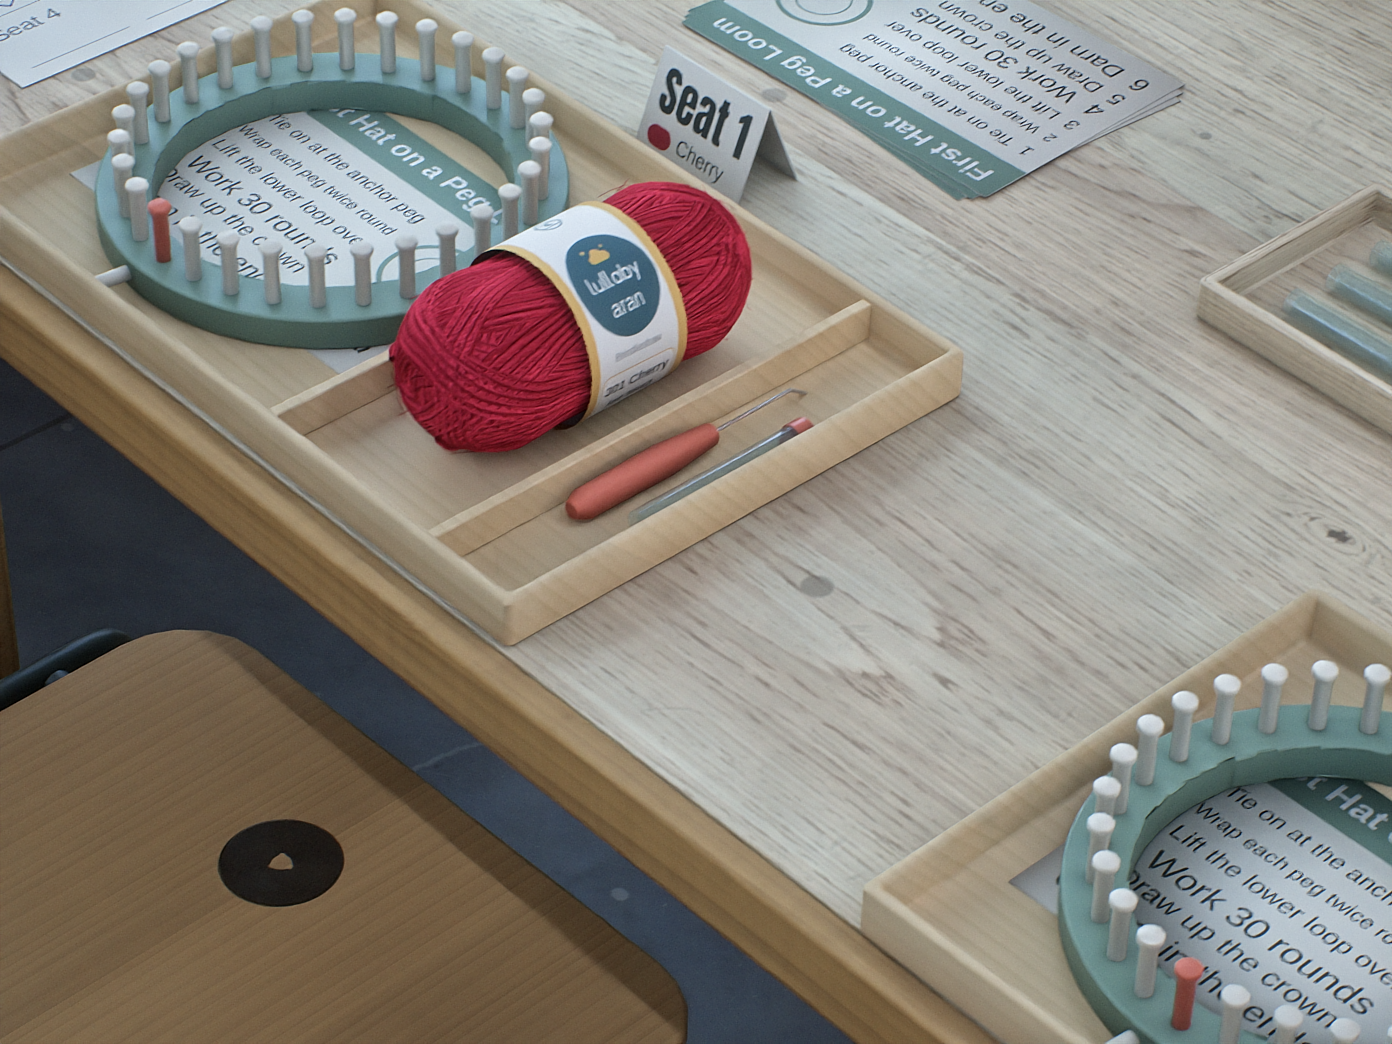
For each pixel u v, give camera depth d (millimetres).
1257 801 1510
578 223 1658
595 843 2570
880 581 1612
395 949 1873
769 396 1699
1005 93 1889
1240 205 1825
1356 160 1855
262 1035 1829
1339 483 1668
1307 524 1647
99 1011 1838
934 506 1651
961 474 1667
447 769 2621
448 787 2608
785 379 1705
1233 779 1512
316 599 1641
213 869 1912
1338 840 1495
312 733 1988
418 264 1767
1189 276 1781
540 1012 1844
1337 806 1509
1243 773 1512
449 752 2634
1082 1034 1416
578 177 1823
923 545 1631
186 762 1969
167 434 1681
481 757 2631
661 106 1837
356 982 1856
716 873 1489
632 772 1522
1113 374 1723
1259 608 1605
